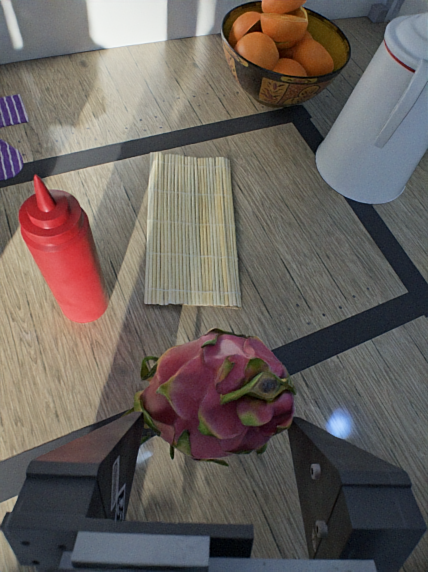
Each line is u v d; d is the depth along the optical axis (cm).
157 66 68.0
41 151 55.8
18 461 37.2
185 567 11.1
